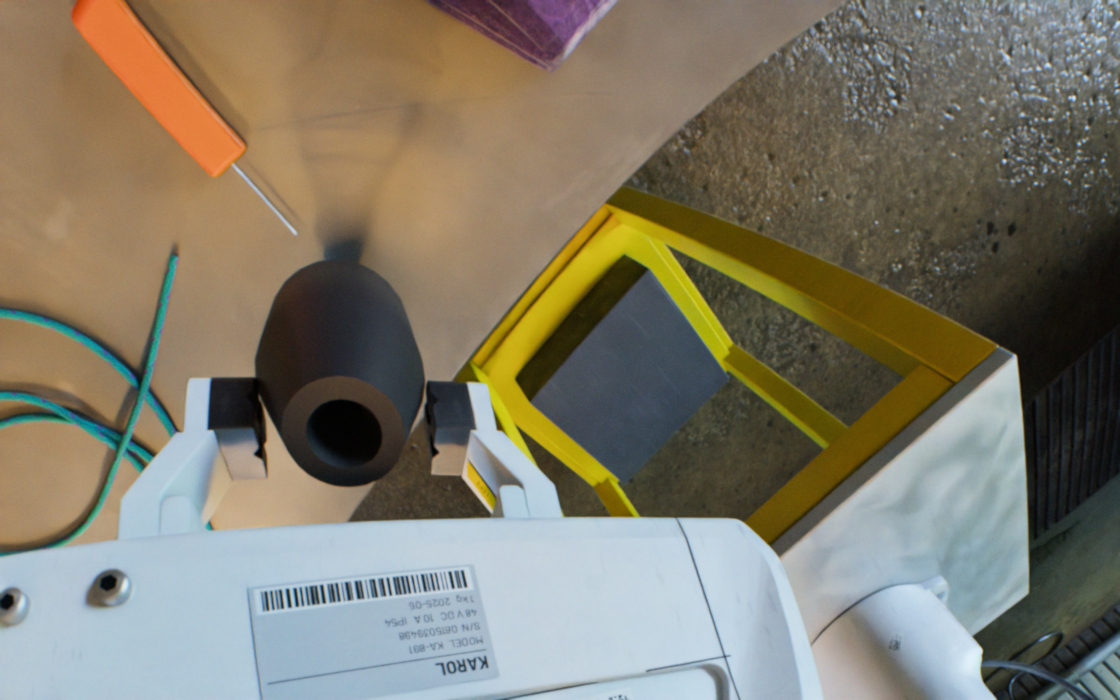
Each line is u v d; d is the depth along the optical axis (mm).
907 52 669
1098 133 838
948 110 776
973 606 557
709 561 126
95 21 79
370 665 90
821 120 763
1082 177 937
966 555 465
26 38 81
